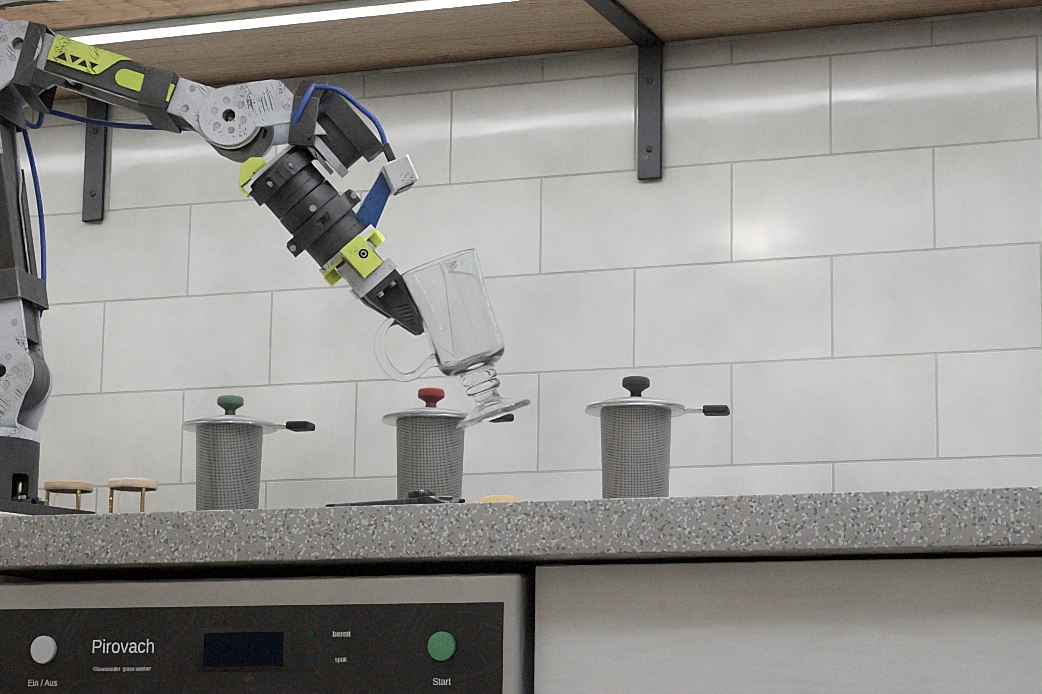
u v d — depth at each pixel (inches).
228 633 77.76
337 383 103.82
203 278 106.87
